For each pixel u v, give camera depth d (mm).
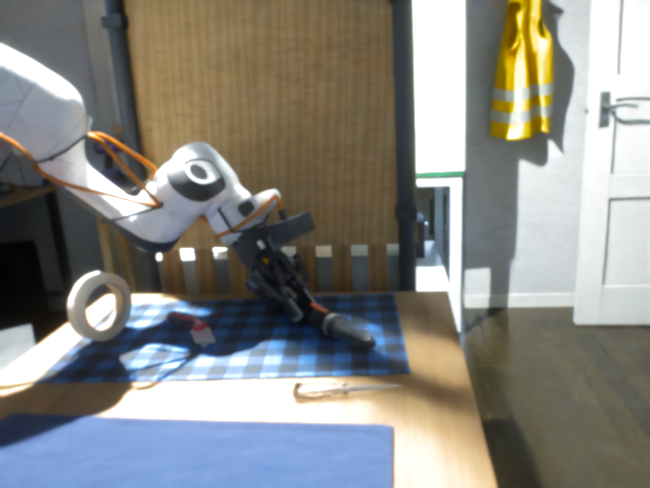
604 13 2186
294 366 778
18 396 740
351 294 1046
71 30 2736
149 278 1167
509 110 2504
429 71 2229
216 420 649
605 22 2194
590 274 2485
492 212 2720
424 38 2197
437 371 742
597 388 2031
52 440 628
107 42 2630
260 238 914
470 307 2862
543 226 2707
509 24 2451
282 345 846
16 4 2734
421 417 640
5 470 577
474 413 640
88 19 2611
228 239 931
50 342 910
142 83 1086
